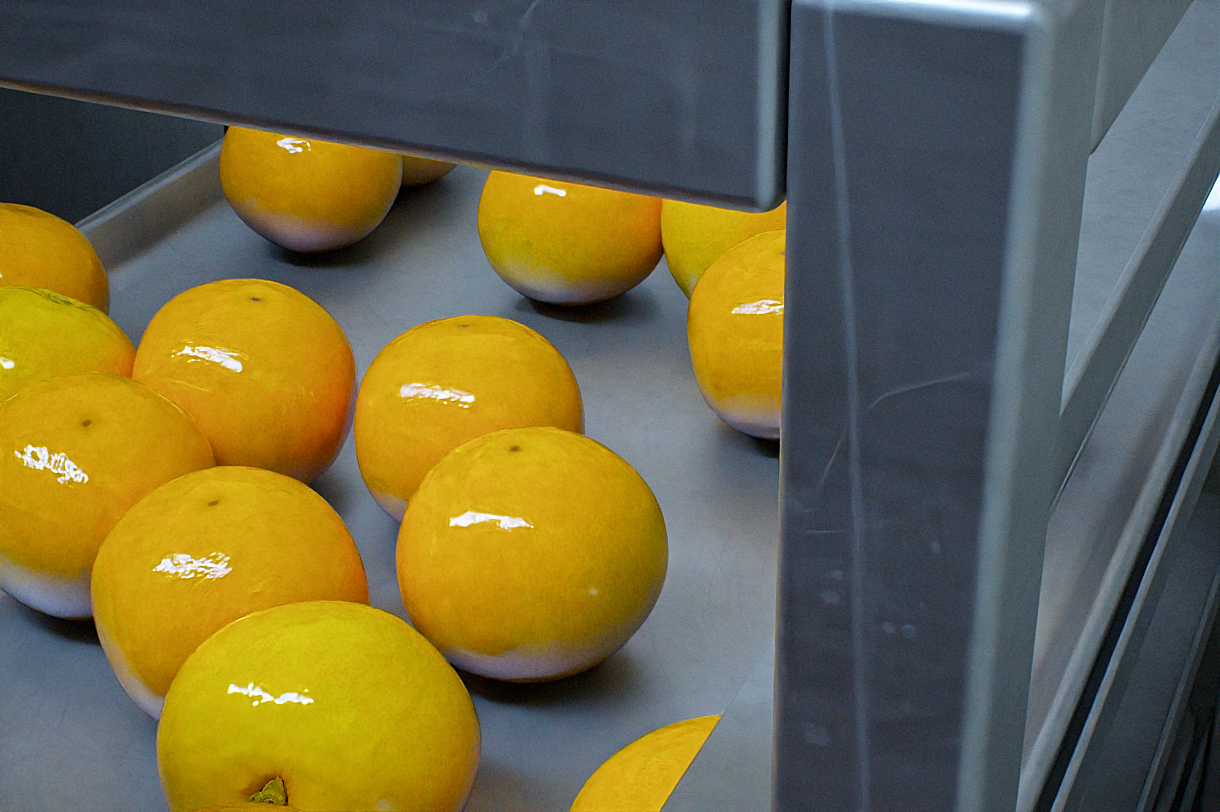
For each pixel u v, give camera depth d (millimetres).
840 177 178
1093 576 585
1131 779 737
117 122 1025
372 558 617
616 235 730
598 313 767
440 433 580
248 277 803
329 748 435
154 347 613
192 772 444
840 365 188
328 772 435
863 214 179
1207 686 1031
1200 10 629
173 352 608
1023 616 209
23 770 529
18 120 955
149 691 508
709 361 643
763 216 705
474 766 463
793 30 174
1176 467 658
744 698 319
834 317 186
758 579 602
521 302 777
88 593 559
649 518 539
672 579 603
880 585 198
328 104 200
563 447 538
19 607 597
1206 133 476
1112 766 744
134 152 1043
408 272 804
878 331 184
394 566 613
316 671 442
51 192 988
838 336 186
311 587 509
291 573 507
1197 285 778
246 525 509
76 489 548
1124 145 528
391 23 192
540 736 537
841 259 182
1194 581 851
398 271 805
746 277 640
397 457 586
